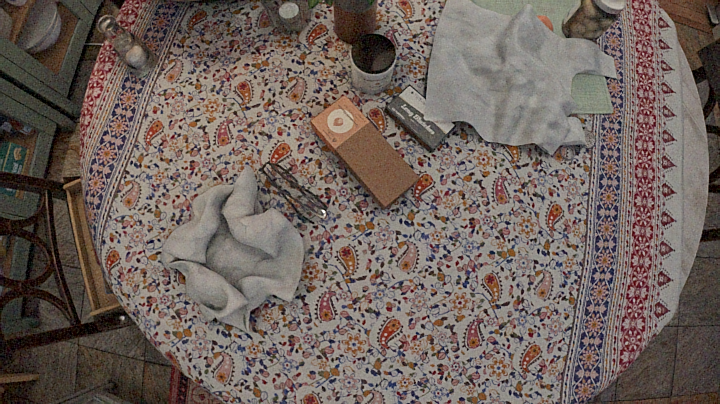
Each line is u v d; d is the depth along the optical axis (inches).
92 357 51.45
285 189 25.99
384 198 23.95
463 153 26.50
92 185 25.43
